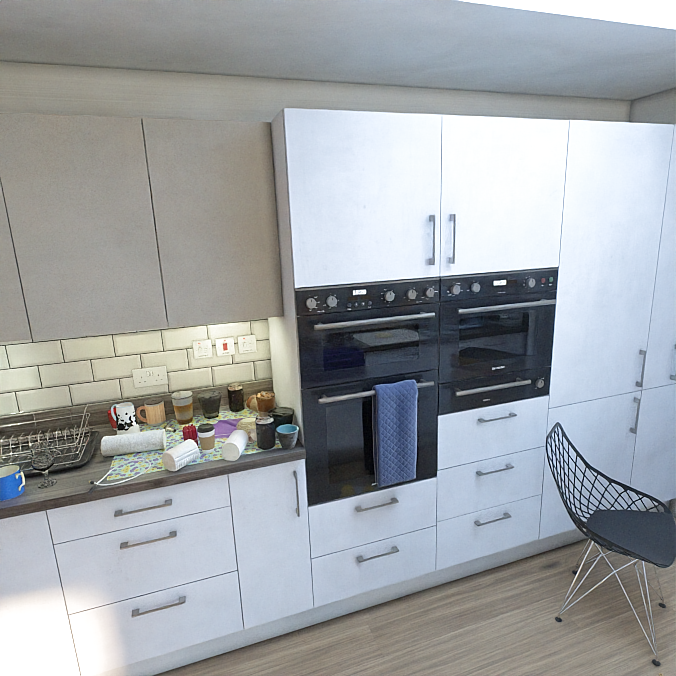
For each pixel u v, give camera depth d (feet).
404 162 5.585
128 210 5.344
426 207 5.804
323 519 6.278
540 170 6.237
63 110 5.992
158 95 6.304
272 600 6.284
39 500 4.985
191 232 5.616
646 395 7.871
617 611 6.883
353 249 5.606
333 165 5.313
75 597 5.390
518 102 8.107
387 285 5.848
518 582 7.510
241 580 6.062
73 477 5.436
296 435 5.905
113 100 6.148
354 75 6.737
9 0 4.251
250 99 6.690
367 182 5.487
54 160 5.010
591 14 5.114
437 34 5.397
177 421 6.808
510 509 7.388
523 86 7.629
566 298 6.852
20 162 4.916
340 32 5.235
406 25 5.121
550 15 5.014
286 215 5.436
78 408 6.754
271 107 6.805
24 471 5.596
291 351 6.021
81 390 6.747
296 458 5.865
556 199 6.421
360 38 5.424
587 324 7.095
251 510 5.896
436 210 5.858
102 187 5.211
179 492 5.534
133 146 5.225
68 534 5.213
